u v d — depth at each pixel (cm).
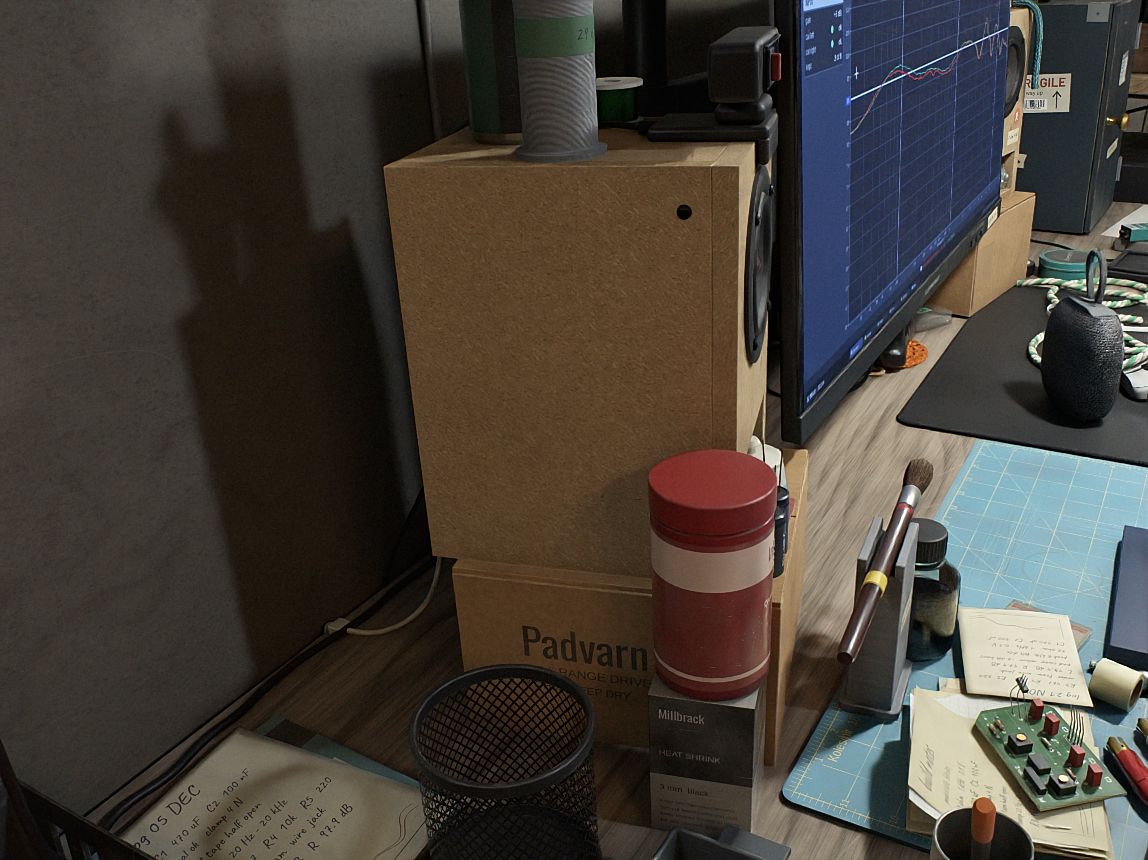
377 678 65.2
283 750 58.3
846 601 69.9
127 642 57.7
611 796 55.1
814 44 57.4
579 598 55.2
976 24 90.6
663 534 46.2
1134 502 78.7
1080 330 88.5
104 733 57.4
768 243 55.5
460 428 53.9
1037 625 64.2
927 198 83.5
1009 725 55.4
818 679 62.8
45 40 47.6
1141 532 72.5
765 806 53.9
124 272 53.5
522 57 46.6
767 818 53.1
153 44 52.5
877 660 57.6
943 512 79.0
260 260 61.2
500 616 57.2
